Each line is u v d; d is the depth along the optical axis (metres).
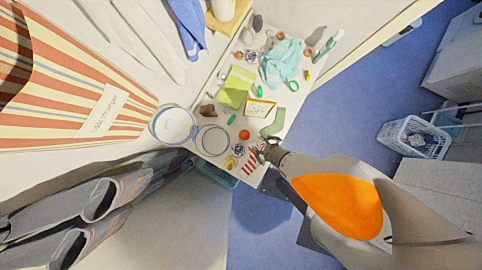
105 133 0.228
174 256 0.444
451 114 1.486
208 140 0.628
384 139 1.413
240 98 0.620
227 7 0.342
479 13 1.342
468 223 0.865
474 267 0.130
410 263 0.167
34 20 0.114
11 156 0.189
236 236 1.449
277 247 1.436
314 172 0.248
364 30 0.506
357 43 0.557
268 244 1.439
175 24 0.320
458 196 0.952
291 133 1.528
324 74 0.780
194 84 0.543
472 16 1.410
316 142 1.518
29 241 0.228
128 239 0.419
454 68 1.297
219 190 1.155
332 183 0.215
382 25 0.467
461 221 0.891
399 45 1.596
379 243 1.202
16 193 0.214
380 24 0.468
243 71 0.630
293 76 0.642
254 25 0.626
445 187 1.026
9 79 0.152
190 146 0.629
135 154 0.432
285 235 1.445
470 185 0.931
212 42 0.504
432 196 1.062
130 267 0.358
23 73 0.159
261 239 1.444
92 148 0.291
